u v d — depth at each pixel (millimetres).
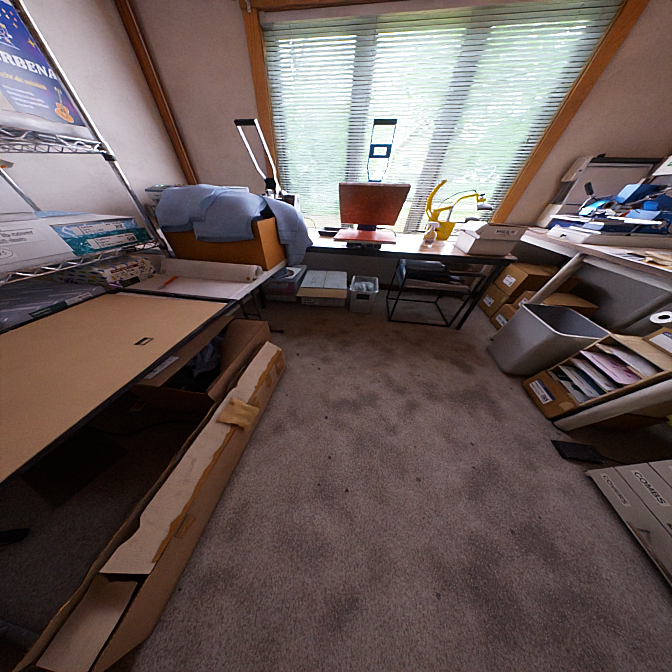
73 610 448
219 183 1886
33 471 819
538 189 1534
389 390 1200
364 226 1569
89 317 604
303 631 539
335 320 1829
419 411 1090
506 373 1339
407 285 1566
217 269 916
